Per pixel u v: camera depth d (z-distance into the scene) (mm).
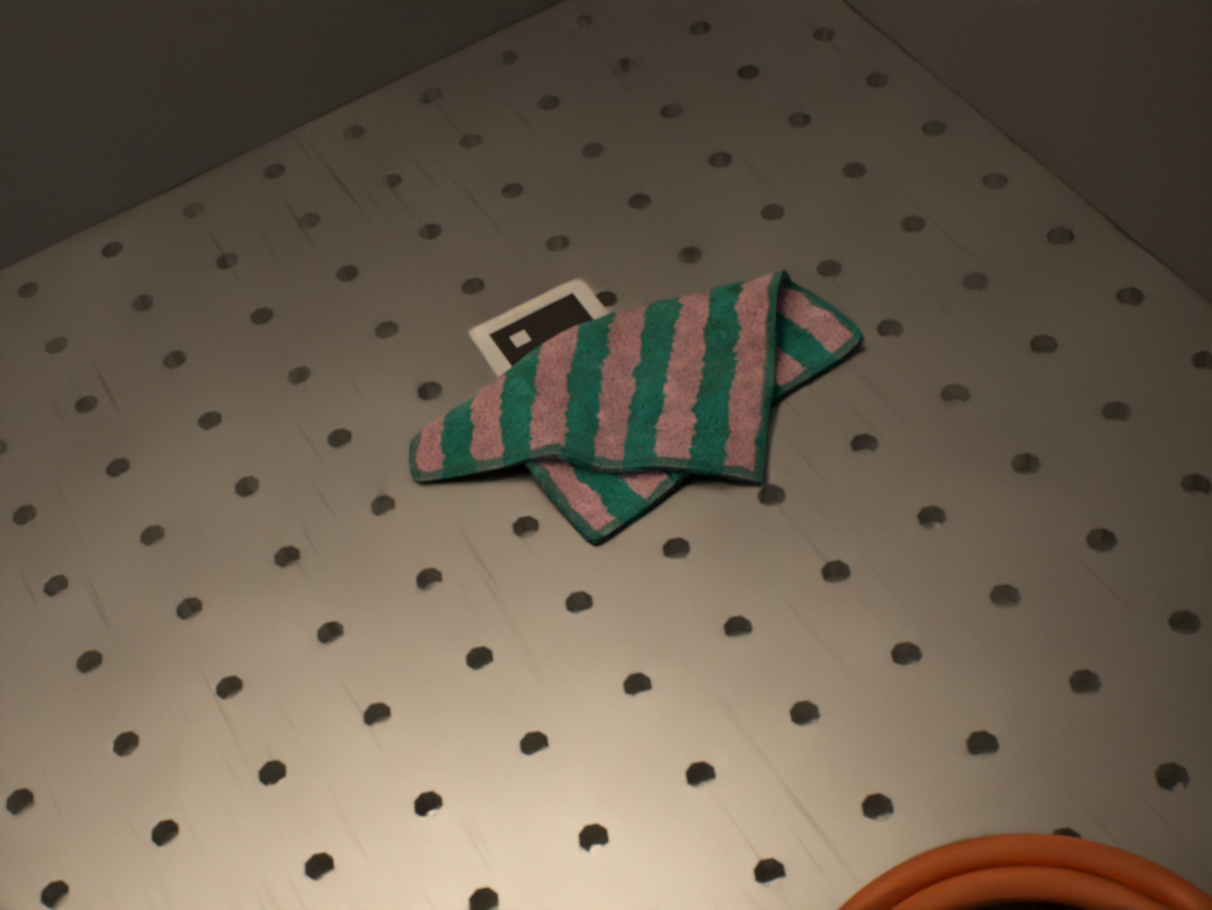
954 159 904
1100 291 832
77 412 897
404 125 995
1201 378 791
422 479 824
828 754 705
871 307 850
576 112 977
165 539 834
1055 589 735
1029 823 673
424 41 1013
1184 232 808
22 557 842
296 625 790
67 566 834
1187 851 656
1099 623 722
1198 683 698
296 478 844
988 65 891
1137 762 681
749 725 720
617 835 699
